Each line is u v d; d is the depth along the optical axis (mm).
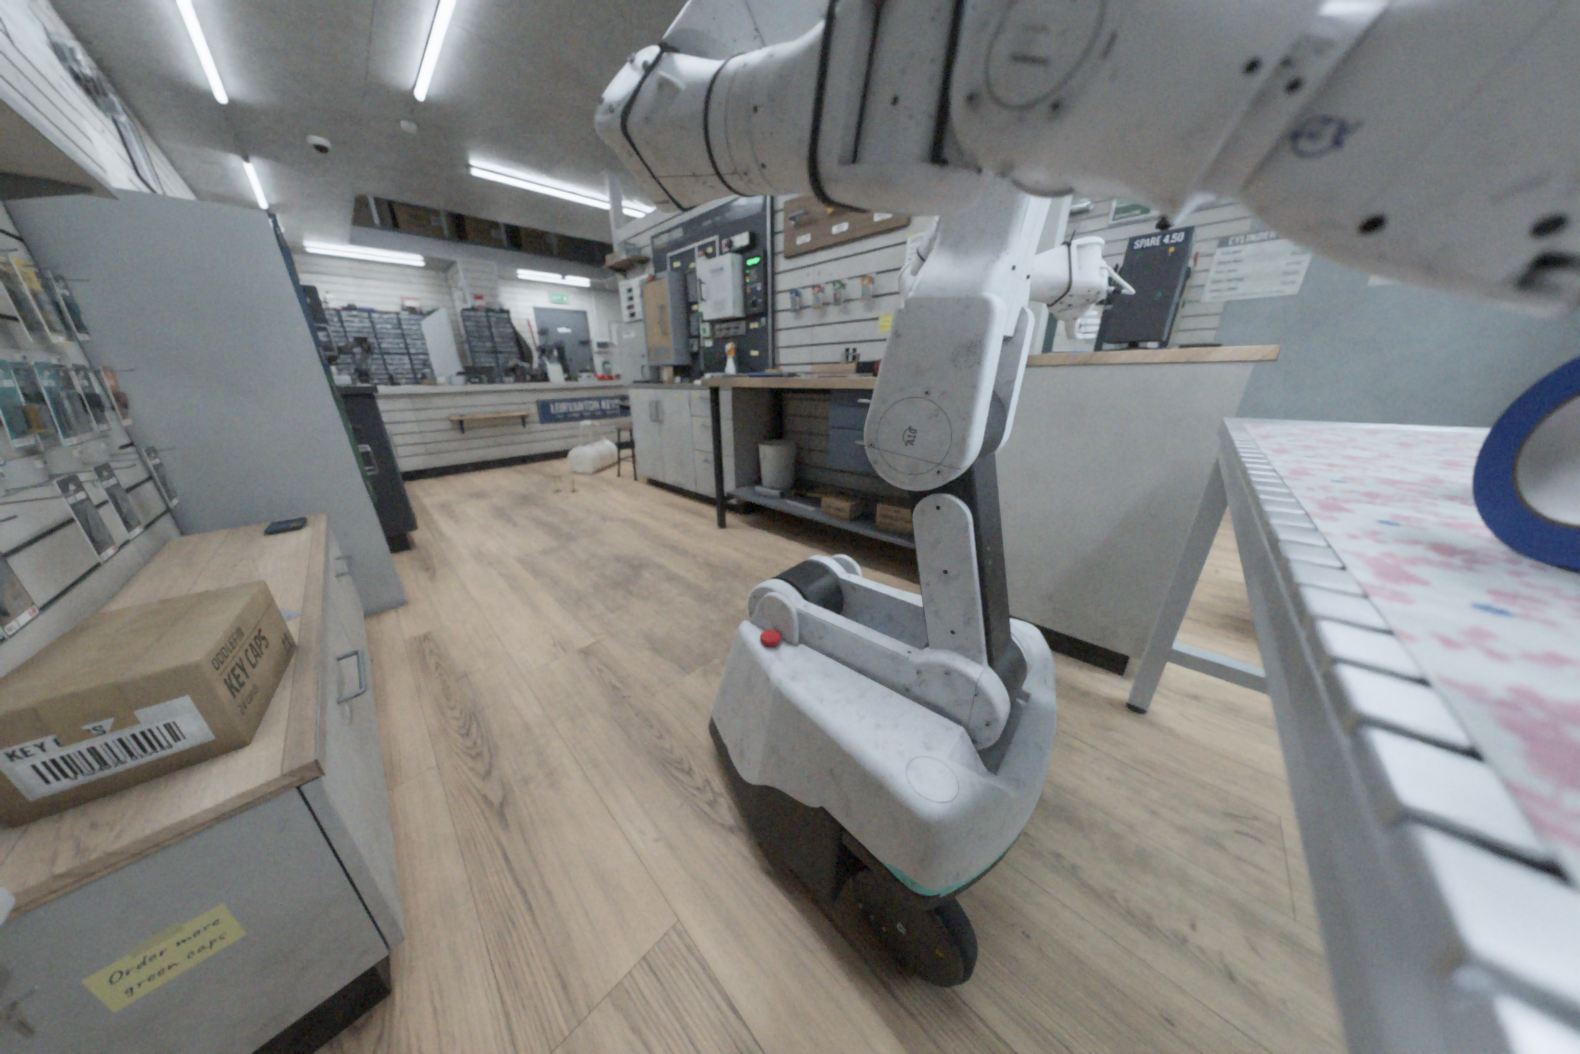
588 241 7603
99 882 402
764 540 2290
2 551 670
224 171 3207
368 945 582
